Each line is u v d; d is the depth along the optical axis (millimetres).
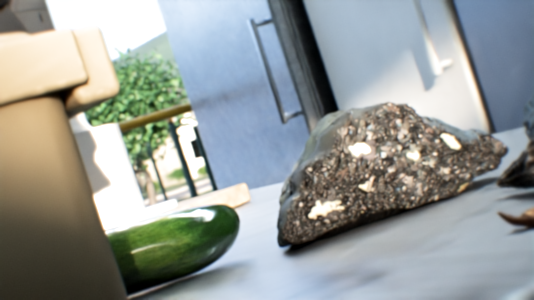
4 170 283
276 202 708
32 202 286
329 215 402
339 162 407
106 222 730
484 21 2474
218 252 435
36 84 288
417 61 2737
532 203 333
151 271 426
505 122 2512
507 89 2474
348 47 2974
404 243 337
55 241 288
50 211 288
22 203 284
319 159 404
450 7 2596
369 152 410
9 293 279
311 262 363
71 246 290
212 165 3702
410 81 2784
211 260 435
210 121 3619
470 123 2633
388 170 406
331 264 343
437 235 331
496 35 2454
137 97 22638
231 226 437
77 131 751
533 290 220
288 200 409
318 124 544
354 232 407
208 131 3653
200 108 3654
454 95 2653
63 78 292
